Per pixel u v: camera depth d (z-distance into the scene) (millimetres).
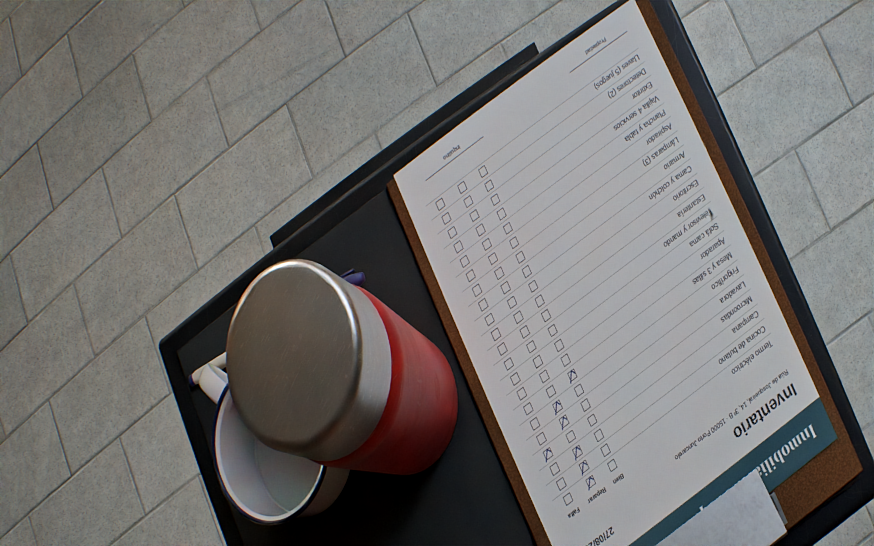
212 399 688
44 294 1396
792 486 749
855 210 1399
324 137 1411
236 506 673
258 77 1419
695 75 781
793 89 1413
